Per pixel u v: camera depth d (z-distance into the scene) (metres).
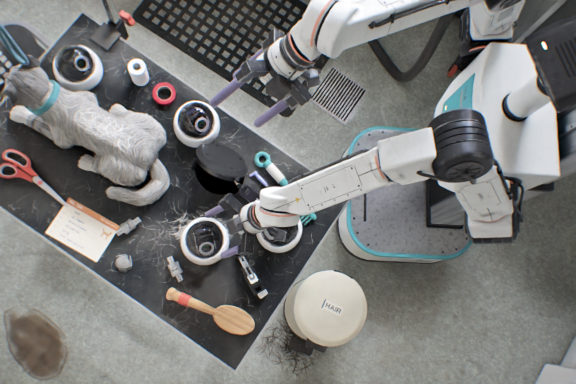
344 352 2.210
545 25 1.969
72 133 1.352
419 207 2.087
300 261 1.471
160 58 2.347
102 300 2.133
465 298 2.314
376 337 2.237
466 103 1.313
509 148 1.231
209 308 1.384
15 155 1.431
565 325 2.346
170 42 2.364
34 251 2.136
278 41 0.925
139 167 1.370
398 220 2.067
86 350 2.092
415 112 2.446
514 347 2.300
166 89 1.515
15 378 2.043
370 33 0.892
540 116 1.256
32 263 2.127
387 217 2.064
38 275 2.121
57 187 1.429
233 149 1.507
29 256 2.130
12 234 2.138
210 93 2.345
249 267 1.402
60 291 2.120
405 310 2.272
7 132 1.439
